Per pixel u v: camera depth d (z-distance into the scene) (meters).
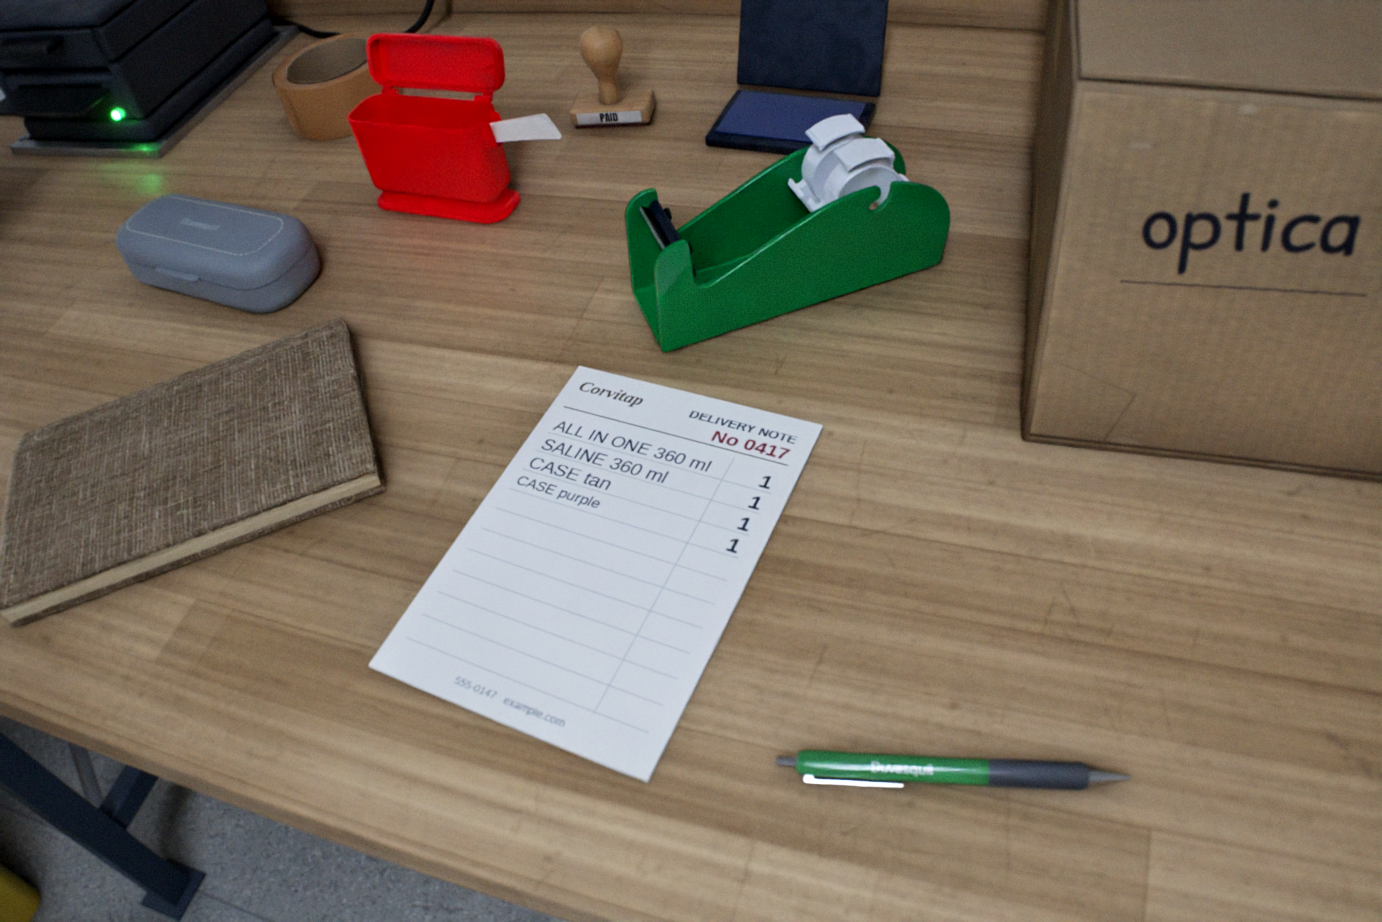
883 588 0.469
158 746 0.460
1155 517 0.474
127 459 0.565
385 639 0.486
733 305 0.584
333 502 0.542
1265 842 0.366
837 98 0.763
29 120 0.895
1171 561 0.456
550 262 0.668
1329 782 0.377
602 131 0.772
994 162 0.683
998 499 0.494
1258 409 0.457
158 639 0.502
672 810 0.411
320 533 0.537
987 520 0.487
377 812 0.426
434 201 0.719
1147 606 0.443
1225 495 0.476
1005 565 0.468
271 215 0.678
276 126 0.859
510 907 1.258
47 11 0.804
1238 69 0.356
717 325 0.590
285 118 0.867
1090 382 0.474
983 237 0.630
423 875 1.300
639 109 0.757
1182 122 0.368
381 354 0.629
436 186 0.701
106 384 0.650
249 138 0.852
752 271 0.571
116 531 0.529
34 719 0.491
